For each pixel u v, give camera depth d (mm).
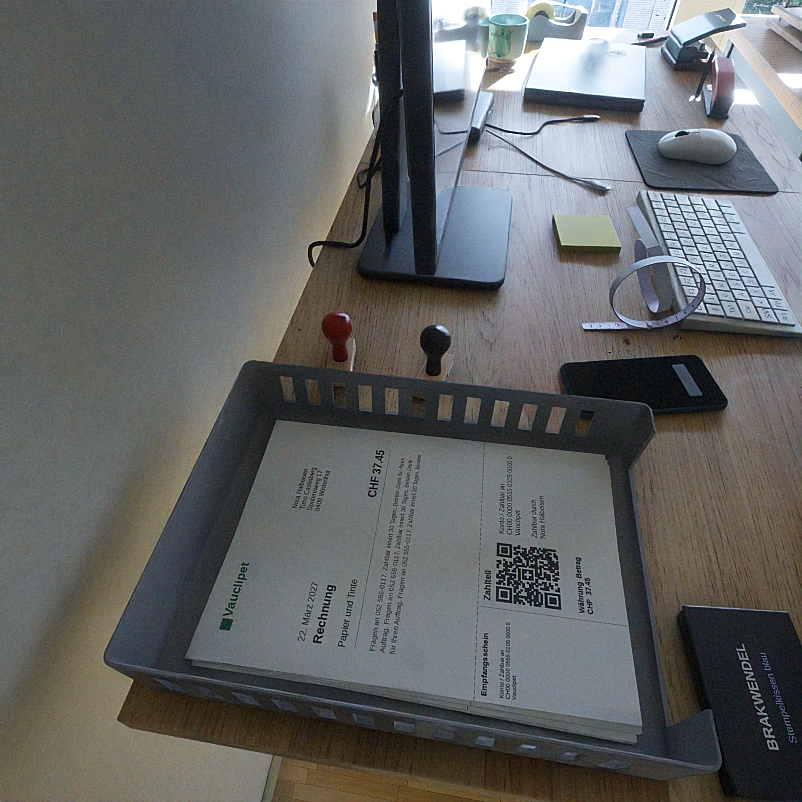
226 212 526
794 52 1144
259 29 552
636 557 417
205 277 499
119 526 409
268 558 414
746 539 433
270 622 382
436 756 338
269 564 411
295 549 419
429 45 329
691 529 439
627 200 783
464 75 517
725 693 345
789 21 1176
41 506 327
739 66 1289
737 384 544
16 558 312
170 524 373
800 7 1220
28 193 292
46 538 334
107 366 374
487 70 1130
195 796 614
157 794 521
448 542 422
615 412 452
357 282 658
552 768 333
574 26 1239
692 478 471
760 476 472
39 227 302
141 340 410
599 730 340
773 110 1113
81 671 384
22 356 300
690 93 1050
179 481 494
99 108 338
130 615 336
